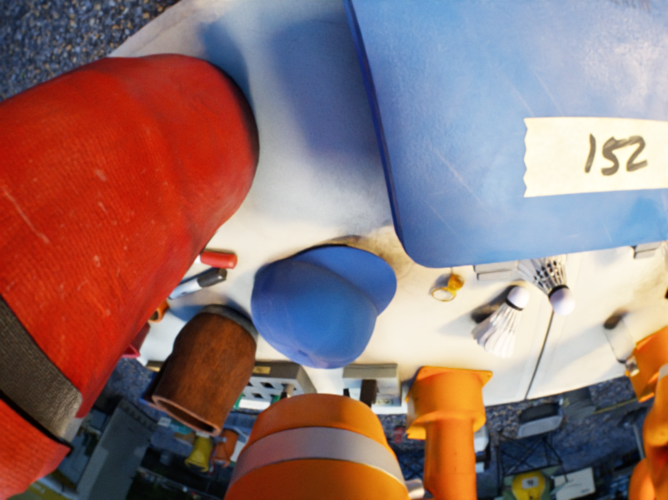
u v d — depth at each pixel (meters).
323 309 0.317
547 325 0.376
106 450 2.899
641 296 0.310
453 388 0.431
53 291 0.086
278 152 0.295
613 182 0.130
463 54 0.115
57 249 0.088
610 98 0.104
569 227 0.155
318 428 0.109
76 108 0.101
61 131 0.094
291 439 0.103
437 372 0.463
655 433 0.186
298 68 0.242
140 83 0.144
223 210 0.246
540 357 0.425
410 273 0.358
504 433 2.217
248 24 0.220
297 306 0.318
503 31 0.103
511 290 0.338
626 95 0.099
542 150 0.133
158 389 0.334
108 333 0.116
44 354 0.079
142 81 0.146
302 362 0.373
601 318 0.349
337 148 0.284
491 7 0.097
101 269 0.115
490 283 0.347
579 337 0.379
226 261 0.374
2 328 0.058
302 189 0.316
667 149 0.104
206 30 0.225
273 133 0.284
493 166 0.145
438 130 0.140
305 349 0.325
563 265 0.300
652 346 0.338
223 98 0.220
